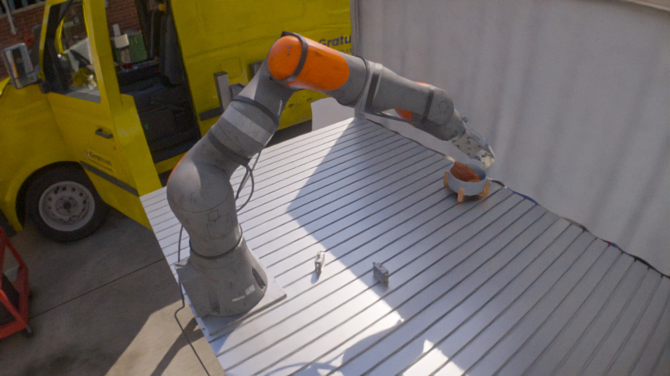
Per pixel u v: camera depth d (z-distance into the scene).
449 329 1.007
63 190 2.607
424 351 0.957
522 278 1.134
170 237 1.409
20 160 2.247
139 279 2.424
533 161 1.402
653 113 0.944
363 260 1.260
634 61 0.938
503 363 0.899
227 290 1.048
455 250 1.267
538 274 1.140
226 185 0.924
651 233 1.079
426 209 1.474
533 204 1.444
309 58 0.838
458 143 1.119
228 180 0.955
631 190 1.094
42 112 2.219
